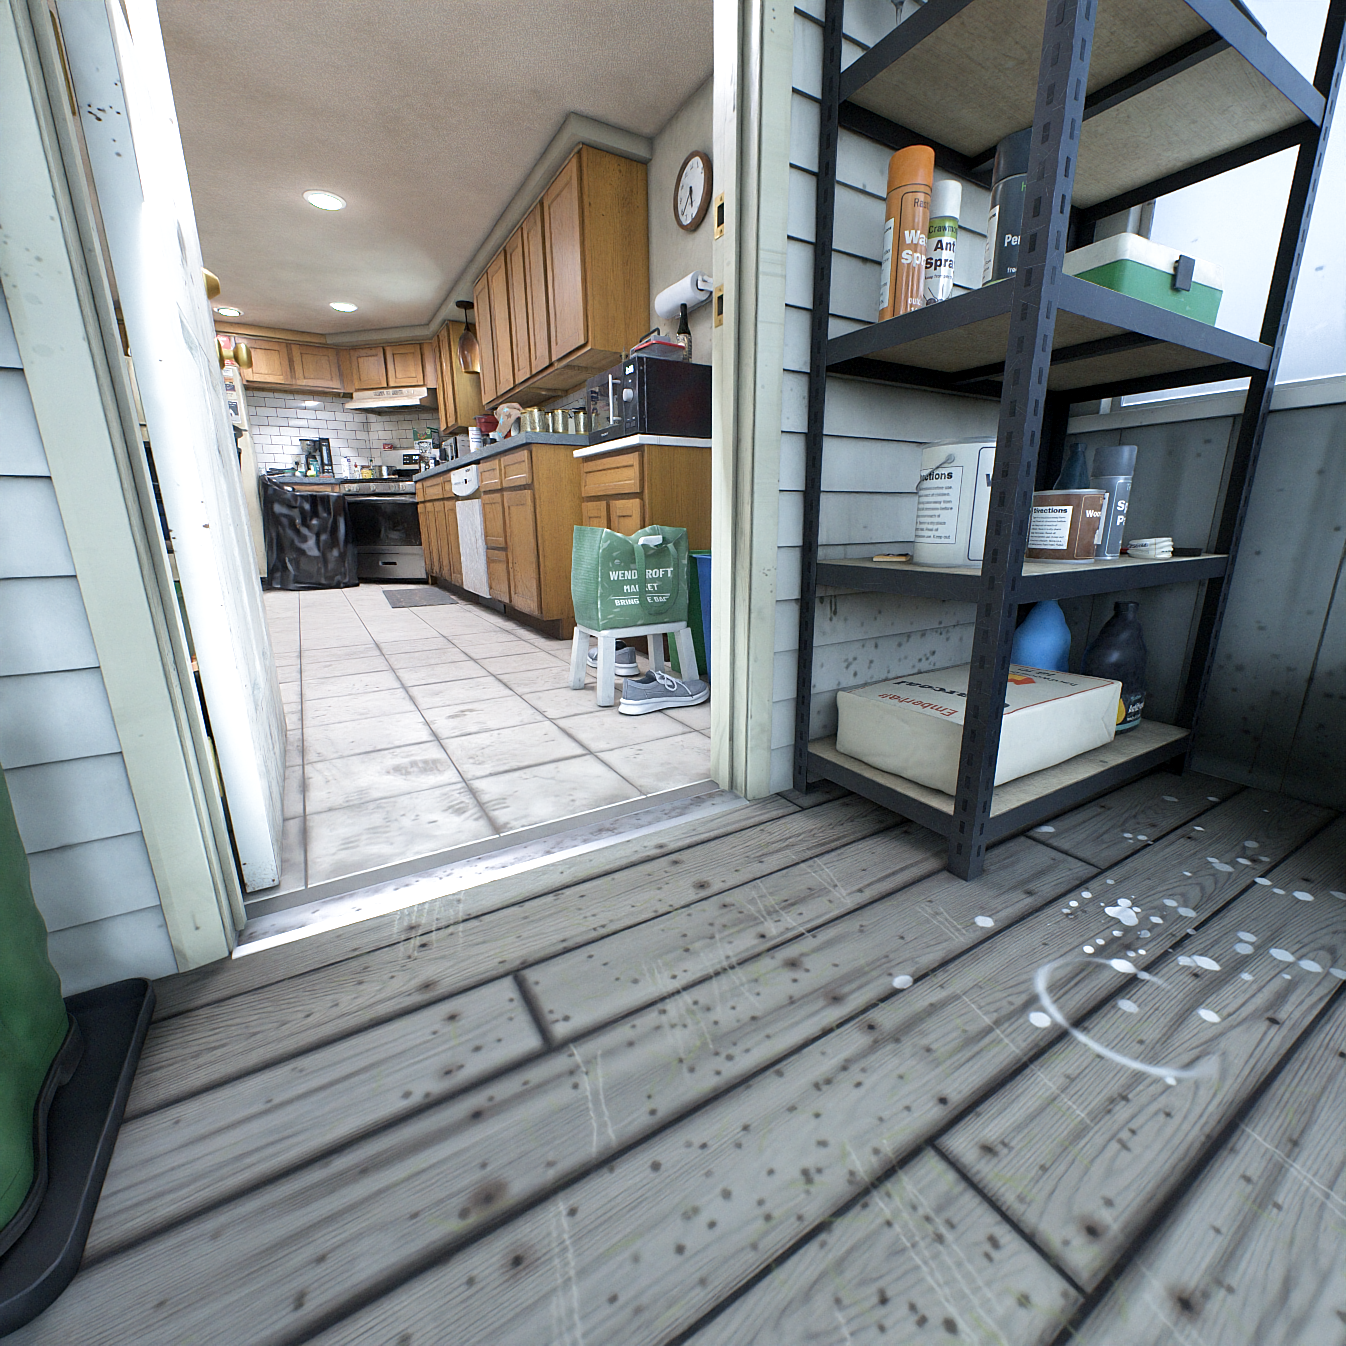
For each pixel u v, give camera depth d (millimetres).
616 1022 703
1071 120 715
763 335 1035
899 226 970
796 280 1047
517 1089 621
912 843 1080
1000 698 899
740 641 1187
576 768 1418
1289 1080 623
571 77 2243
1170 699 1390
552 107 2405
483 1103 607
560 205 2740
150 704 715
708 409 2349
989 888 948
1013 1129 576
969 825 945
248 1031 695
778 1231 496
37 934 612
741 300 1048
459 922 880
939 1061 648
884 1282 462
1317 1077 626
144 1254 484
